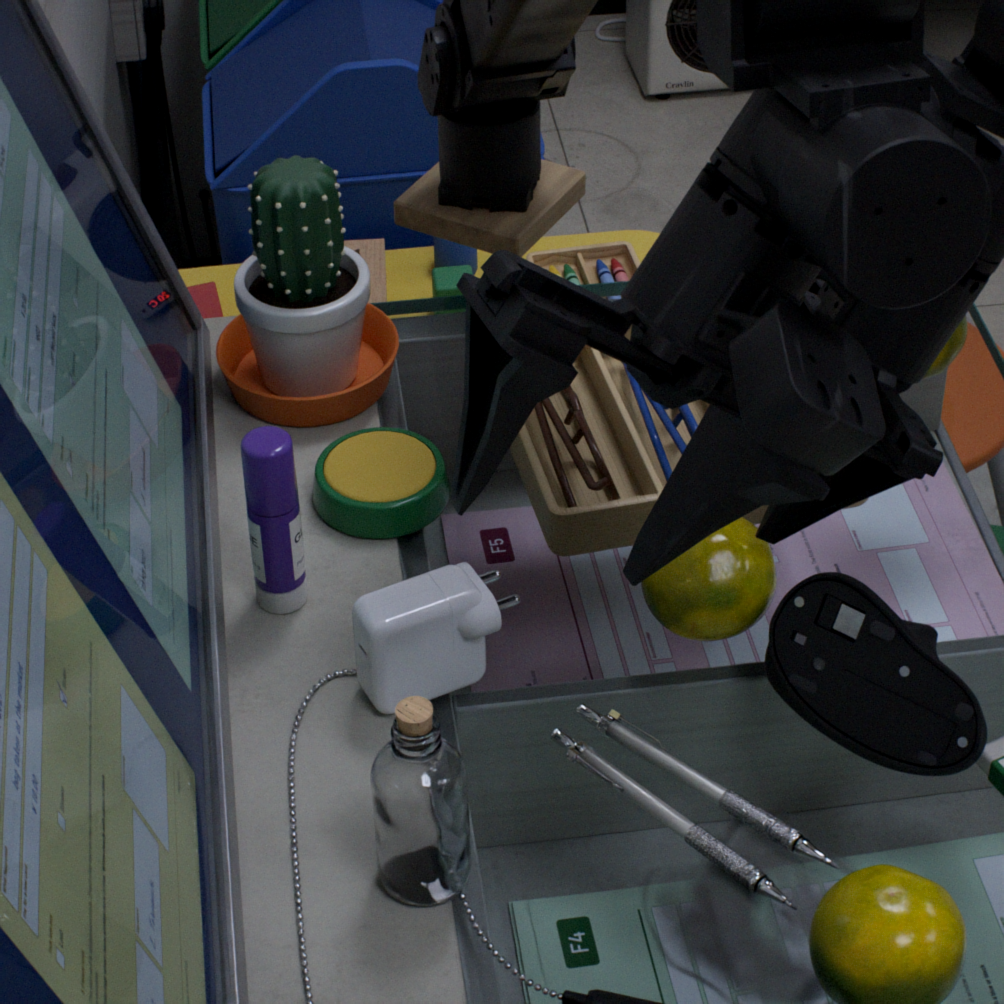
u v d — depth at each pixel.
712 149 3.039
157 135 3.098
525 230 1.280
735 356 0.748
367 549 1.092
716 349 0.790
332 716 1.004
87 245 1.055
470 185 1.284
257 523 1.021
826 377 0.736
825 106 0.725
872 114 0.722
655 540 0.863
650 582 1.015
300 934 0.903
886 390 0.941
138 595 0.945
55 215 1.015
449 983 0.886
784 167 0.739
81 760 0.800
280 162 1.120
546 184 1.317
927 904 0.839
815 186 0.717
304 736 0.994
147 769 0.874
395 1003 0.878
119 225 1.135
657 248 0.799
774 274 0.781
